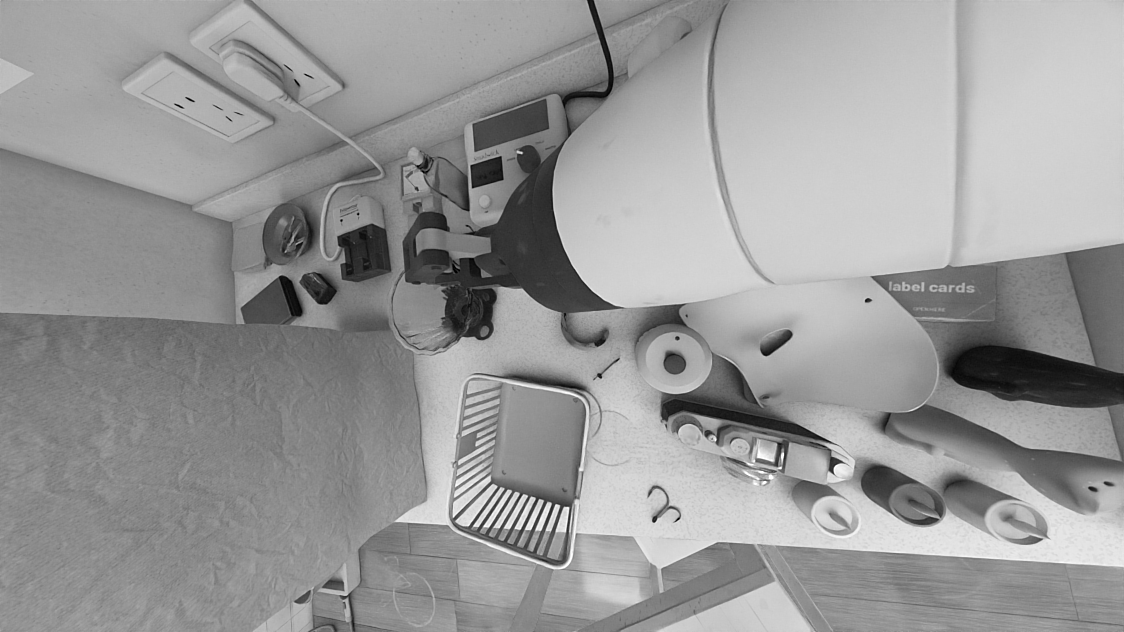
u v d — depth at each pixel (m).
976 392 0.238
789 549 0.971
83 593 0.147
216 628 0.190
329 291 0.435
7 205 0.336
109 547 0.156
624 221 0.070
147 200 0.438
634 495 0.311
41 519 0.141
